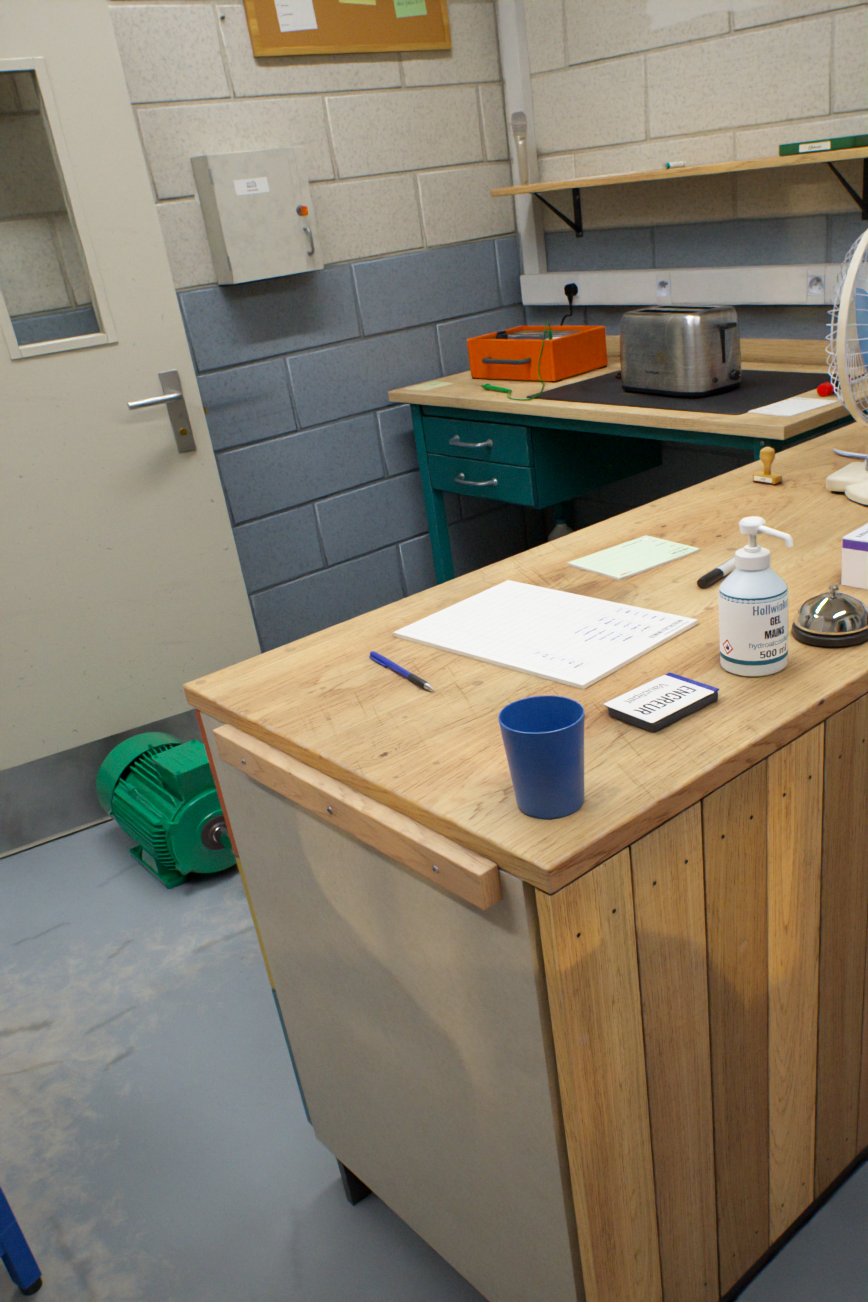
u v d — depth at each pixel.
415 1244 1.549
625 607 1.350
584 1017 0.969
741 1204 1.289
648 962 1.014
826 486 1.696
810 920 1.206
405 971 1.154
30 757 2.584
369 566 3.215
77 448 2.405
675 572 1.459
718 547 1.530
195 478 2.561
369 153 2.850
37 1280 1.546
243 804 1.309
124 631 2.598
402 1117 1.328
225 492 2.850
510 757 0.927
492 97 3.048
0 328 2.250
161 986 2.132
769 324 2.736
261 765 1.165
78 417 2.385
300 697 1.230
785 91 2.475
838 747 1.138
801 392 2.382
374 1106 1.385
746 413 2.270
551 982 0.943
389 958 1.171
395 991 1.194
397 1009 1.209
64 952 2.268
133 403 2.376
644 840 0.956
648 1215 1.147
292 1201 1.639
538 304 3.208
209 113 2.554
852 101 2.375
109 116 2.222
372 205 2.897
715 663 1.188
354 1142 1.499
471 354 3.009
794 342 2.682
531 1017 0.991
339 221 2.847
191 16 2.470
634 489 3.289
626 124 2.814
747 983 1.150
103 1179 1.717
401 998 1.189
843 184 2.360
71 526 2.455
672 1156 1.147
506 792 0.990
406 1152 1.365
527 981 0.971
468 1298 1.465
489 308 3.244
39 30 2.113
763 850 1.095
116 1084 1.903
